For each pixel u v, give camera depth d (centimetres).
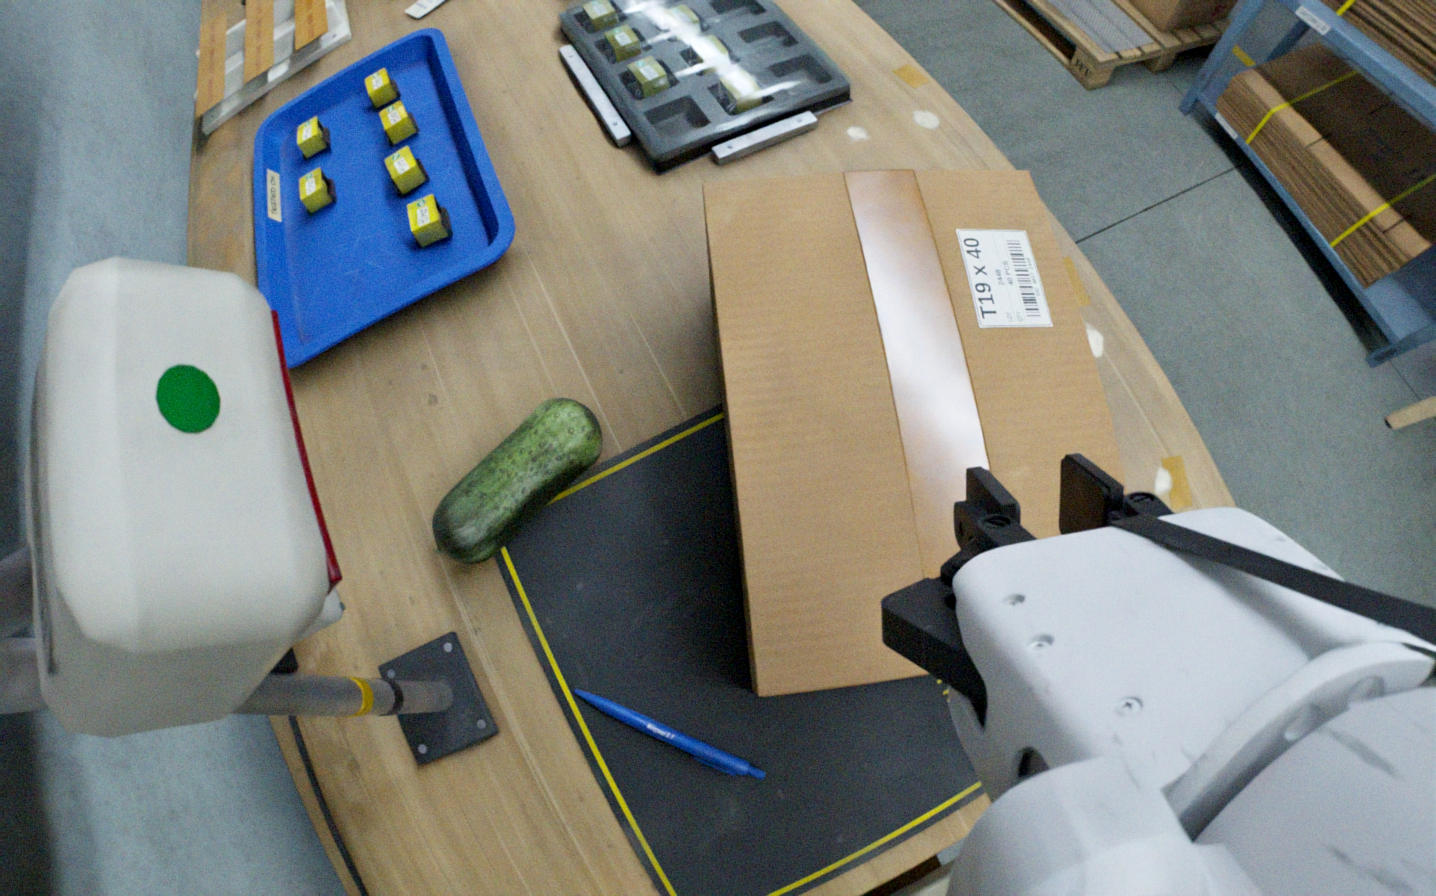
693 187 60.2
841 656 34.2
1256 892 6.1
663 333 56.0
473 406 55.1
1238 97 136.6
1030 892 5.4
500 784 46.3
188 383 10.0
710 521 51.0
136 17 65.3
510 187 61.6
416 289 55.2
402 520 52.6
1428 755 5.7
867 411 38.0
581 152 62.3
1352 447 126.6
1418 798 5.5
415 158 63.6
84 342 8.6
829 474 37.1
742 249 41.5
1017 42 168.7
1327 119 127.6
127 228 53.5
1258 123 135.1
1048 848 5.7
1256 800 6.8
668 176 60.7
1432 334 115.2
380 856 44.5
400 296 55.1
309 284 60.0
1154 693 10.1
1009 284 40.0
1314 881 5.6
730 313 40.2
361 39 72.2
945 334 39.2
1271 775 6.8
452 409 55.2
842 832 43.8
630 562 50.5
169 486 9.0
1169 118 159.4
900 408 37.9
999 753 13.1
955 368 38.5
